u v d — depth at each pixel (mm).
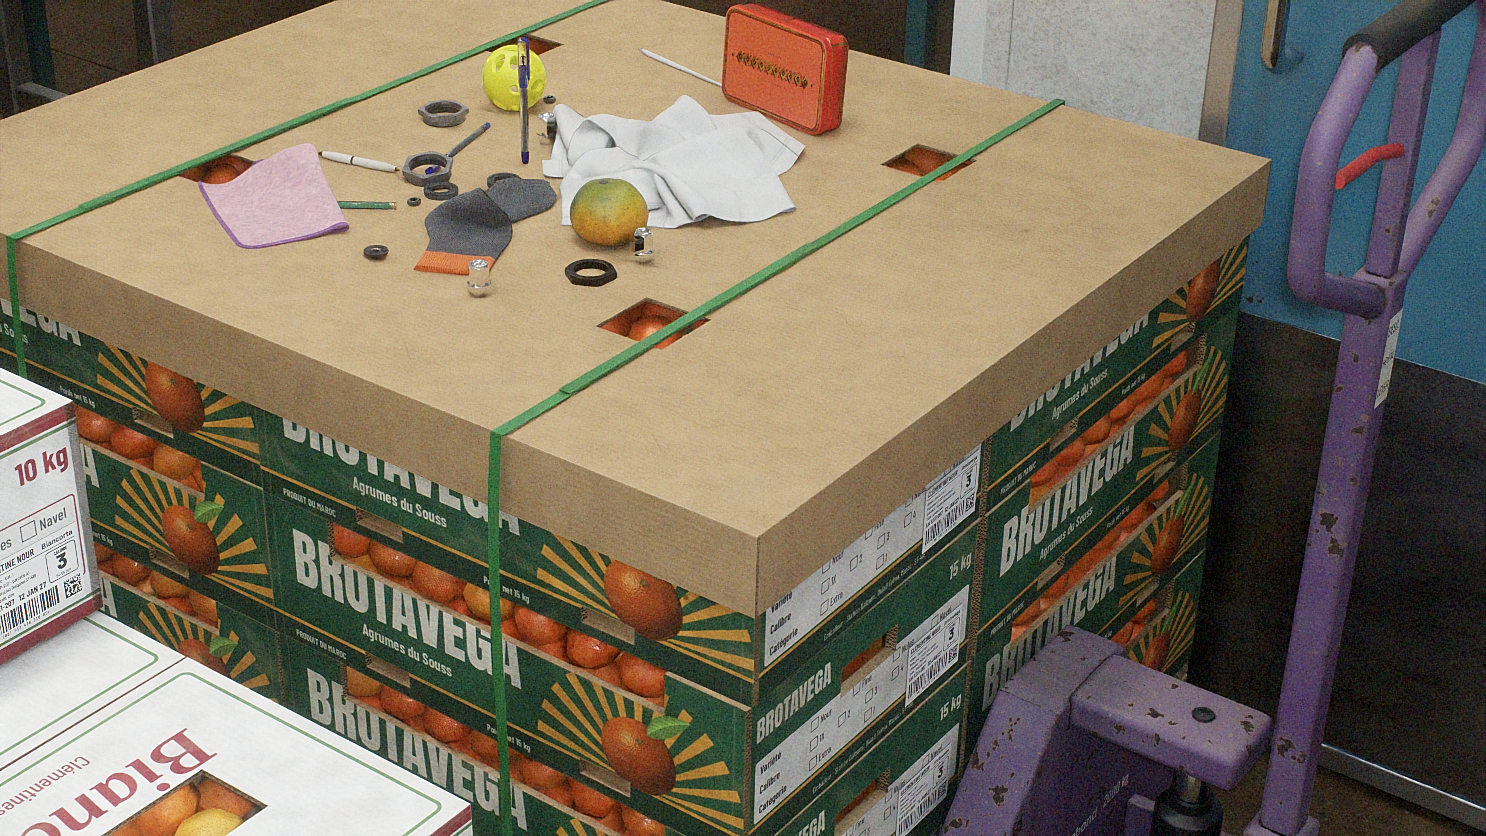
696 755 1980
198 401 2230
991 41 2872
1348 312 1894
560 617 2024
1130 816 2524
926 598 2150
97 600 1799
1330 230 2582
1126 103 2788
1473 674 2698
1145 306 2360
